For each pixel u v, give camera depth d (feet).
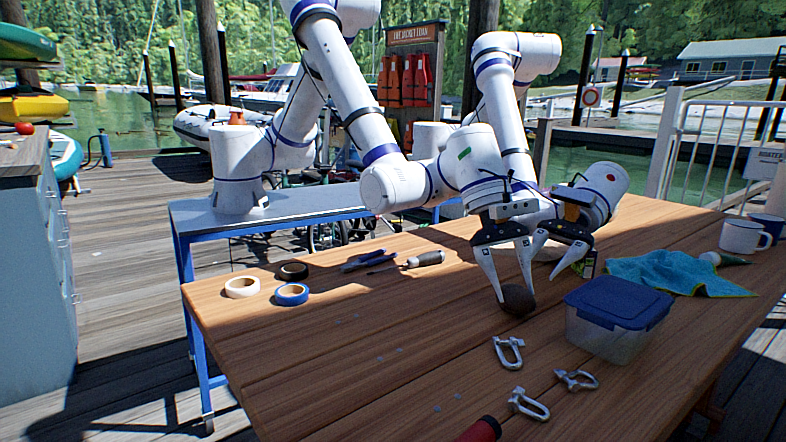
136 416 4.944
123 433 4.704
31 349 5.066
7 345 4.912
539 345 2.299
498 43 3.988
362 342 2.281
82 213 12.553
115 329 6.699
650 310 2.177
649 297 2.308
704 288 2.893
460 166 2.673
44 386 5.251
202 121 17.280
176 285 8.198
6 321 4.848
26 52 12.142
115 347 6.226
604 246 3.850
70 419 4.882
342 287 2.911
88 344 6.281
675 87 9.066
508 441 1.659
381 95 16.060
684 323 2.569
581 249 2.715
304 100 4.239
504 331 2.444
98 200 13.995
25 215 4.705
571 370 2.110
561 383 2.001
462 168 2.660
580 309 2.187
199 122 17.366
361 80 2.960
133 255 9.583
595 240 4.004
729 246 3.791
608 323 2.083
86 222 11.761
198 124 17.223
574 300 2.260
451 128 5.915
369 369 2.062
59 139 17.550
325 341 2.282
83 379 5.544
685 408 1.950
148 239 10.591
